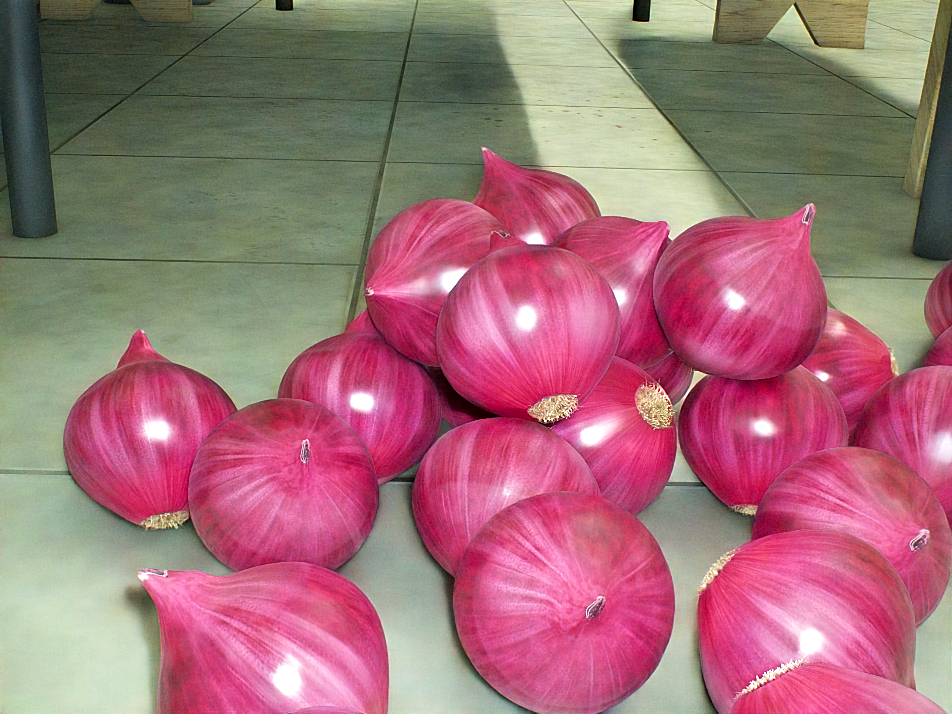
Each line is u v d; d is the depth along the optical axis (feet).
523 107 4.486
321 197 3.190
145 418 1.494
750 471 1.590
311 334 2.267
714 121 4.367
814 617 1.112
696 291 1.497
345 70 5.149
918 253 2.880
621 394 1.561
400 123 4.132
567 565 1.175
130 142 3.731
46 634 1.368
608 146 3.902
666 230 1.627
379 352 1.642
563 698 1.190
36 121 2.687
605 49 6.035
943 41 3.262
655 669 1.243
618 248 1.659
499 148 3.817
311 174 3.420
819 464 1.378
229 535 1.404
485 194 1.861
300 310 2.386
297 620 1.052
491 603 1.191
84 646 1.350
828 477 1.353
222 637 1.048
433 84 4.890
